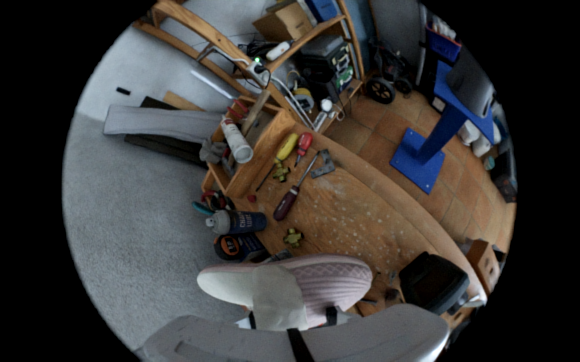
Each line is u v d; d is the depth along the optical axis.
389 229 0.236
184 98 0.625
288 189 0.368
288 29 0.373
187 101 0.639
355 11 0.384
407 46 0.557
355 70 0.937
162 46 0.256
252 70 0.397
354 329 0.055
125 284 0.096
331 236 0.295
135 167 0.357
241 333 0.059
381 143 0.999
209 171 0.589
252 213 0.348
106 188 0.176
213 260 0.372
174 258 0.272
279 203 0.344
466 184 0.513
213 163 0.491
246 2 0.297
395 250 0.219
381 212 0.251
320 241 0.305
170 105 0.559
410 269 0.181
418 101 0.809
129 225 0.209
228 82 0.724
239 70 0.601
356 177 0.290
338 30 0.561
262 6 0.375
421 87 0.726
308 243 0.317
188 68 0.500
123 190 0.248
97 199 0.126
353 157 0.300
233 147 0.330
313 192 0.334
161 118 0.453
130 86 0.271
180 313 0.158
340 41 0.576
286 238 0.325
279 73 0.955
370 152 1.040
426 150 0.617
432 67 0.416
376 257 0.237
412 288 0.131
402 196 0.233
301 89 0.955
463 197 0.526
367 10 0.382
